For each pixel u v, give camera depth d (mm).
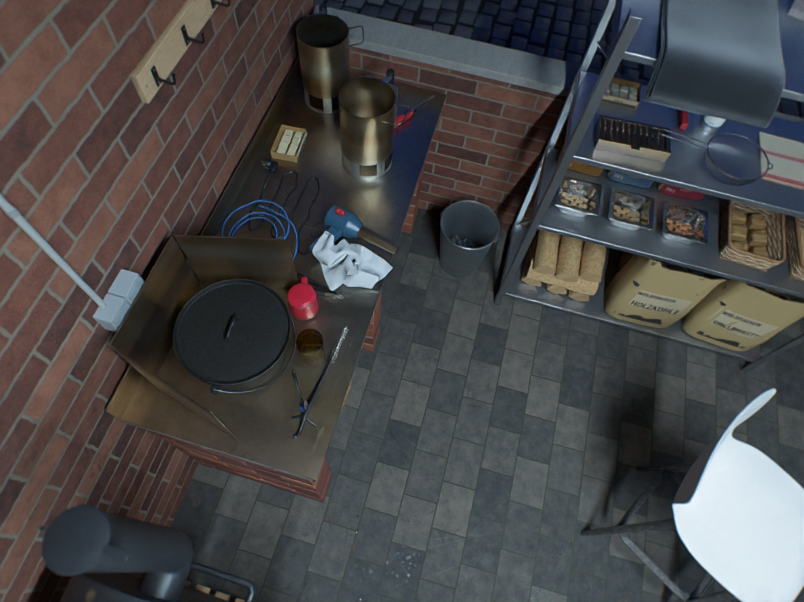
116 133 1233
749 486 1707
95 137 1169
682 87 1388
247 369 1452
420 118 2132
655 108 1884
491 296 2760
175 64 1353
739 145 1823
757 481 1713
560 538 2248
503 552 2213
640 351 2659
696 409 2535
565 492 2334
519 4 3909
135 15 1186
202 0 1390
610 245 2101
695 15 1472
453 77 2177
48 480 1326
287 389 1602
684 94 1393
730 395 2576
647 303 2399
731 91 1370
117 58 1168
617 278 2494
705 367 2637
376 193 1951
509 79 2101
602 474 2377
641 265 2267
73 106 1082
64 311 1222
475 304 2734
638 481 2370
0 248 999
